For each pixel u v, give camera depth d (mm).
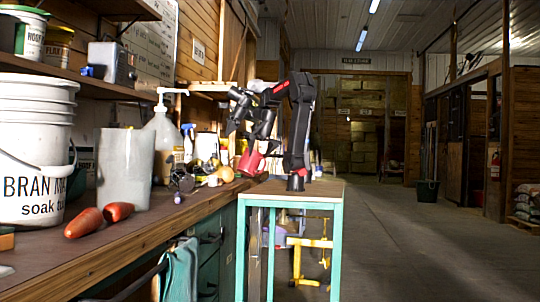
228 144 3455
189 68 3719
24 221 896
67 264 679
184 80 3593
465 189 9626
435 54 14144
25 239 825
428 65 14175
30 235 861
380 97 19600
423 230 6844
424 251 5437
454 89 10317
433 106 12415
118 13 2130
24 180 889
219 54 4589
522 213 6992
